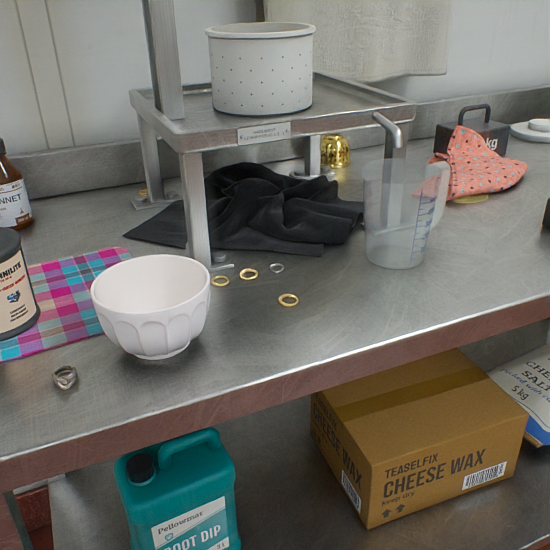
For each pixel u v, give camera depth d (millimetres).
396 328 614
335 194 924
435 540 1070
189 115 775
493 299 662
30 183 966
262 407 560
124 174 1025
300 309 652
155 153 908
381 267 737
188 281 616
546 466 1220
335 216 843
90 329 621
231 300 672
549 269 722
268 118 750
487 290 680
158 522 908
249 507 1145
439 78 1257
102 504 1159
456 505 1138
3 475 471
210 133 652
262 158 1124
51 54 926
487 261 745
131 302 617
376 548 1059
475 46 1259
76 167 985
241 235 817
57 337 609
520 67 1337
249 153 1108
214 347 591
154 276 623
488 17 1239
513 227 837
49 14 901
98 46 950
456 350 1295
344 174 1062
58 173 977
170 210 915
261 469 1230
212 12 1000
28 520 1316
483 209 899
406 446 1043
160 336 535
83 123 994
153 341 538
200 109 805
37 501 1302
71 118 982
